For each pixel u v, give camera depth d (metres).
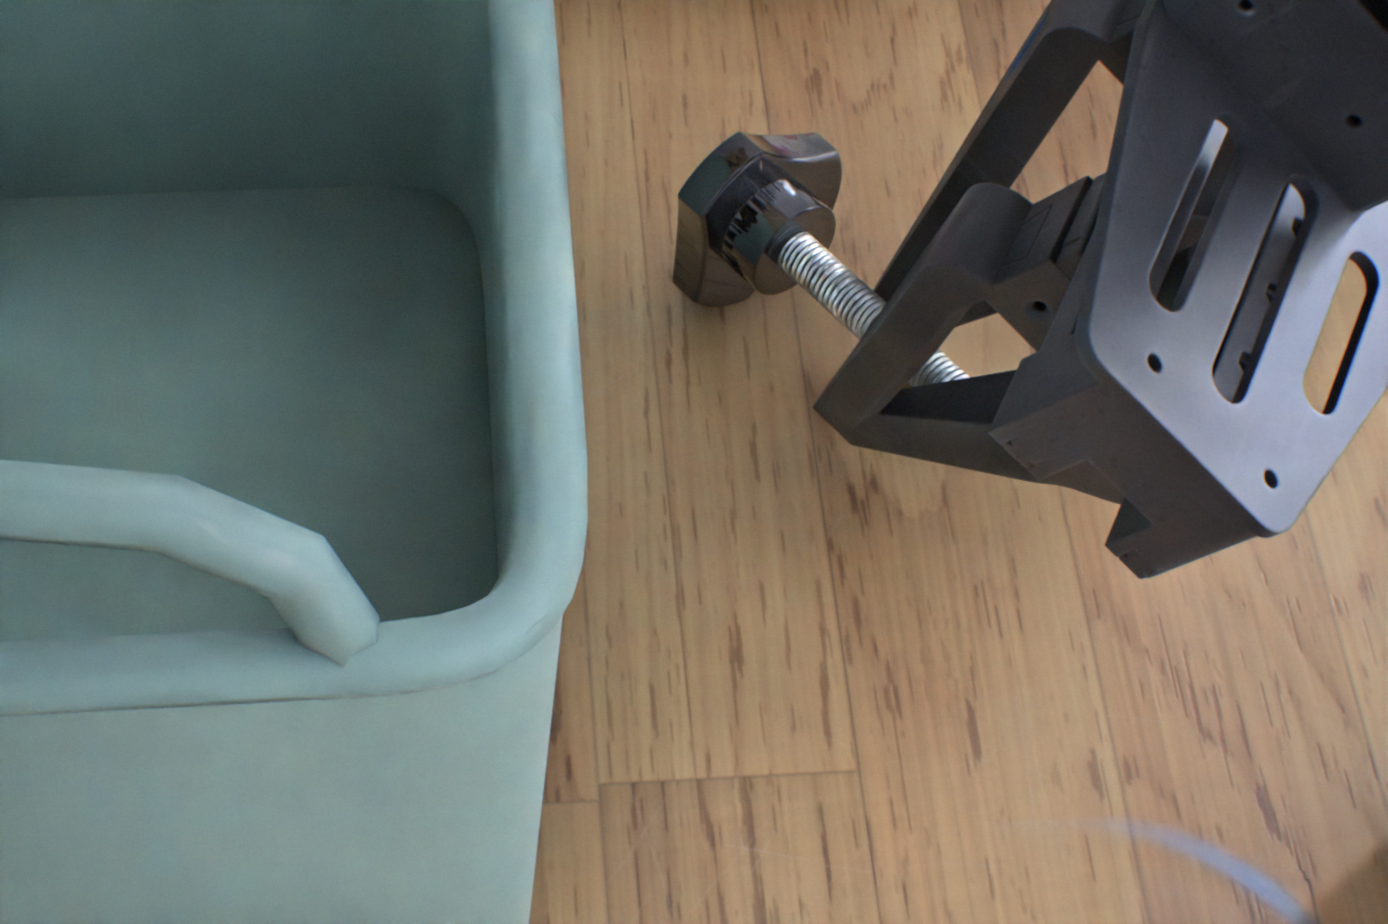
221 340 0.554
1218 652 0.516
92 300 0.560
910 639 0.516
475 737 0.401
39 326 0.555
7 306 0.558
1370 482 0.542
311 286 0.563
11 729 0.388
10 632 0.509
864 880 0.484
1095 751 0.502
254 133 0.571
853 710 0.506
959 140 0.598
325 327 0.557
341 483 0.532
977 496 0.538
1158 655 0.515
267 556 0.369
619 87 0.606
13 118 0.564
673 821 0.491
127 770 0.398
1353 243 0.453
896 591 0.523
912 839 0.490
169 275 0.564
